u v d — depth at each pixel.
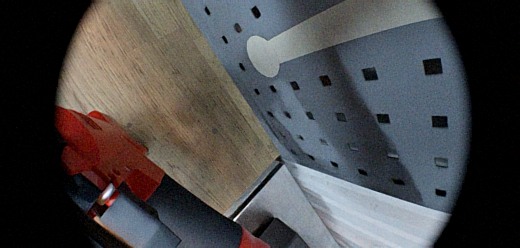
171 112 0.254
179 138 0.262
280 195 0.448
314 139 0.221
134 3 0.216
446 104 0.091
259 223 0.419
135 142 0.145
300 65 0.159
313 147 0.235
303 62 0.154
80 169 0.062
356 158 0.186
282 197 0.452
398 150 0.139
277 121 0.260
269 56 0.180
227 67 0.262
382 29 0.094
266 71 0.200
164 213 0.120
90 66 0.196
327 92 0.157
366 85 0.126
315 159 0.253
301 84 0.174
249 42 0.188
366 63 0.115
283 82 0.192
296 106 0.203
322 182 0.422
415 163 0.134
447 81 0.084
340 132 0.179
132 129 0.228
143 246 0.083
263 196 0.421
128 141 0.133
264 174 0.456
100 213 0.080
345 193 0.368
